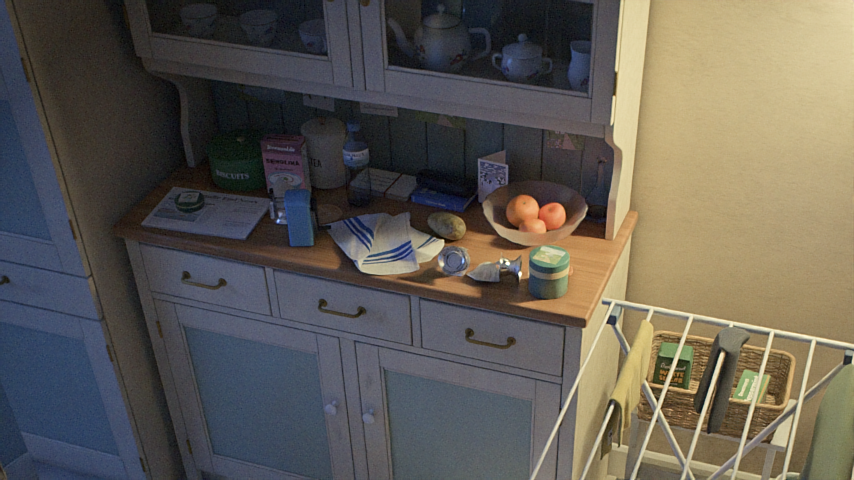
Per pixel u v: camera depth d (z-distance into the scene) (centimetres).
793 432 197.7
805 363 279.8
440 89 232.8
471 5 244.6
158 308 280.0
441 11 233.3
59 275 268.2
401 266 248.7
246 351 280.4
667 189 261.2
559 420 201.1
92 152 256.3
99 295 271.4
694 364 275.3
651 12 235.3
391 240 254.6
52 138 242.8
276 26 250.7
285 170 266.1
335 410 277.9
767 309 273.3
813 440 210.5
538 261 234.2
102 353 282.1
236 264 260.4
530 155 264.1
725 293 274.4
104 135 259.0
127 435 301.4
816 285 264.3
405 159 276.9
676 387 266.4
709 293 276.0
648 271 277.9
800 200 251.6
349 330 261.8
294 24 262.3
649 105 249.1
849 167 242.7
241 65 245.8
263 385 286.7
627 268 276.2
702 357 273.4
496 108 231.3
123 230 263.1
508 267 241.0
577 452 267.8
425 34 233.7
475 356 253.6
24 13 225.7
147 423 305.1
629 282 282.0
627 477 288.9
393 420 278.5
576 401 252.4
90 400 298.1
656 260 275.0
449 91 232.4
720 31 233.0
